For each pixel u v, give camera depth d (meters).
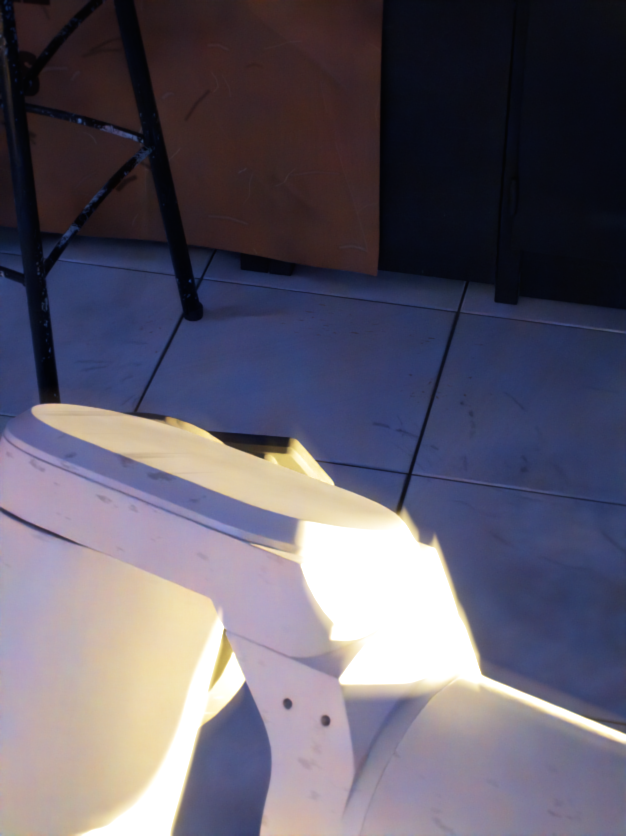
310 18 2.374
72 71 2.491
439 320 2.540
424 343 2.498
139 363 2.460
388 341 2.501
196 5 2.402
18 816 0.473
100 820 0.477
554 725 0.428
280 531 0.440
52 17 2.452
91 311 2.552
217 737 1.953
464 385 2.426
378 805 0.422
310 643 0.431
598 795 0.409
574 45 2.315
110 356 2.472
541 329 2.524
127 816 0.481
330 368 2.454
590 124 2.369
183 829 1.858
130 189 2.576
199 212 2.575
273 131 2.478
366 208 2.509
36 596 0.468
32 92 2.519
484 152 2.442
